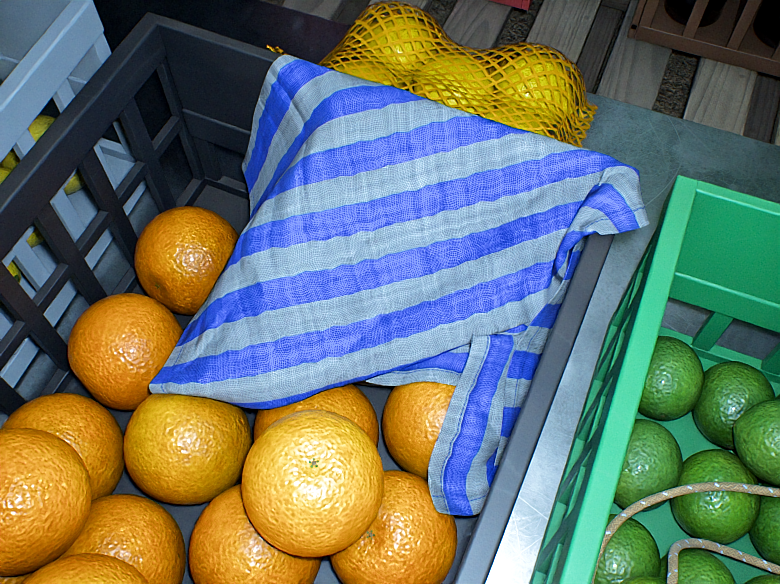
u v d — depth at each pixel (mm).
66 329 576
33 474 387
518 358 457
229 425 461
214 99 525
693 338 540
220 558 417
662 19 872
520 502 511
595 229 399
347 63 619
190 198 607
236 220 606
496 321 471
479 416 453
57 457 401
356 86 454
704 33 861
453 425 446
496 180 445
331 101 453
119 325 480
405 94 454
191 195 607
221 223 532
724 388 487
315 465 387
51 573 367
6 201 421
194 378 452
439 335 471
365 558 422
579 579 325
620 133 659
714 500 452
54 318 571
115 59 471
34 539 385
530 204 449
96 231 510
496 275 472
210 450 450
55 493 391
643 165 642
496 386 458
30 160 435
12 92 459
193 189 609
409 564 419
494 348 450
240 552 415
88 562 374
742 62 843
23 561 388
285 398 449
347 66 615
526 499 512
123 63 470
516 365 458
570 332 380
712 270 467
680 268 477
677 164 643
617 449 351
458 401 446
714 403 488
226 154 653
